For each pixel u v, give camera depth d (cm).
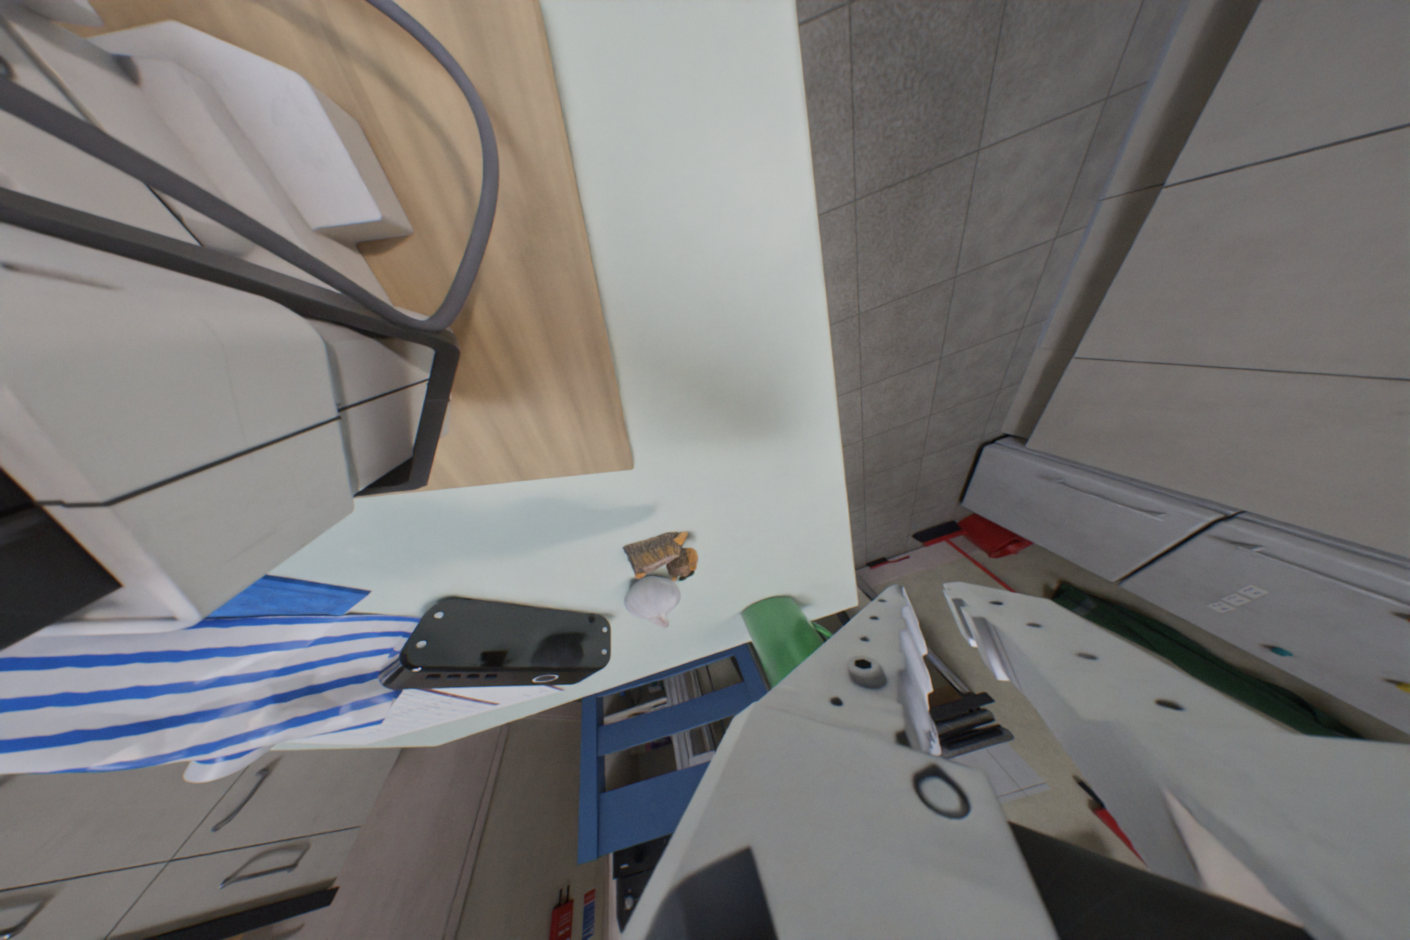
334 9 6.3
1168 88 61.6
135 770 79.5
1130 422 90.9
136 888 72.4
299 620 19.8
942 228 73.8
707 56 8.4
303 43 6.5
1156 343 77.9
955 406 118.2
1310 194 53.1
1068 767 116.0
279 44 6.4
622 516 20.7
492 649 21.2
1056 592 162.0
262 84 6.0
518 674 21.6
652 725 58.2
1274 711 104.4
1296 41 48.0
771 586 34.1
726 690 59.3
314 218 7.3
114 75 5.2
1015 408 124.1
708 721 56.2
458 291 6.0
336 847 99.4
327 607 20.1
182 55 5.6
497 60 7.1
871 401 107.2
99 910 68.2
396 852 134.9
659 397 15.2
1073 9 54.0
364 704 21.3
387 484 7.3
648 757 161.1
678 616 34.3
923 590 186.2
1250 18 52.3
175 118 5.7
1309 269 56.7
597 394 13.2
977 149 64.7
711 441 17.9
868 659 5.2
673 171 9.8
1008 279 86.6
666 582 25.5
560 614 26.8
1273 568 78.2
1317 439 65.6
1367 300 53.8
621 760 151.1
